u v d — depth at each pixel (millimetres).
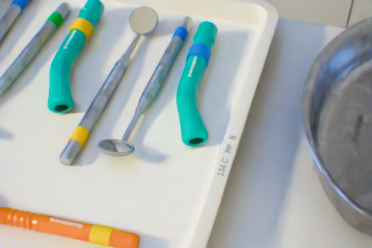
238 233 380
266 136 435
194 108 429
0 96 461
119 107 451
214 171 386
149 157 418
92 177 407
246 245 374
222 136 430
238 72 476
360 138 431
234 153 396
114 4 538
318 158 374
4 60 489
